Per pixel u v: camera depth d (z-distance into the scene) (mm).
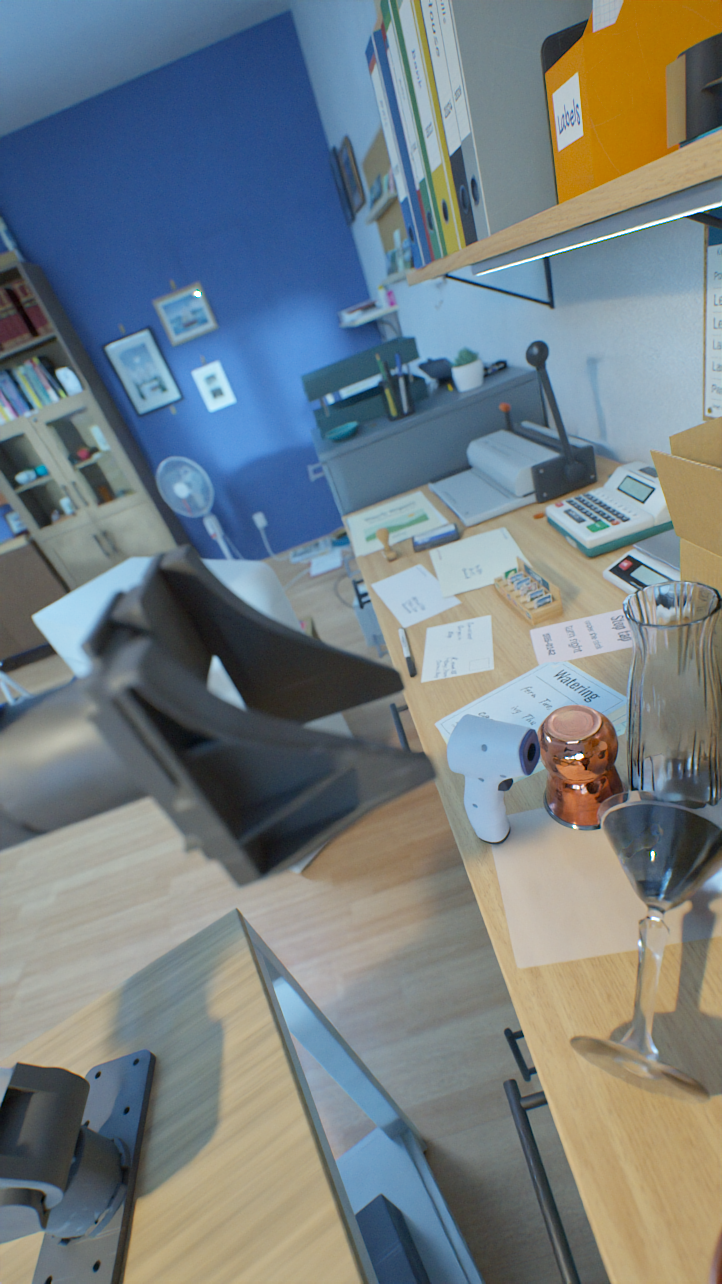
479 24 657
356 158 2561
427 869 1577
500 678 751
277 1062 502
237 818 203
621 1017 397
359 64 2030
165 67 2804
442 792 622
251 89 2889
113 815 2268
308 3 2408
